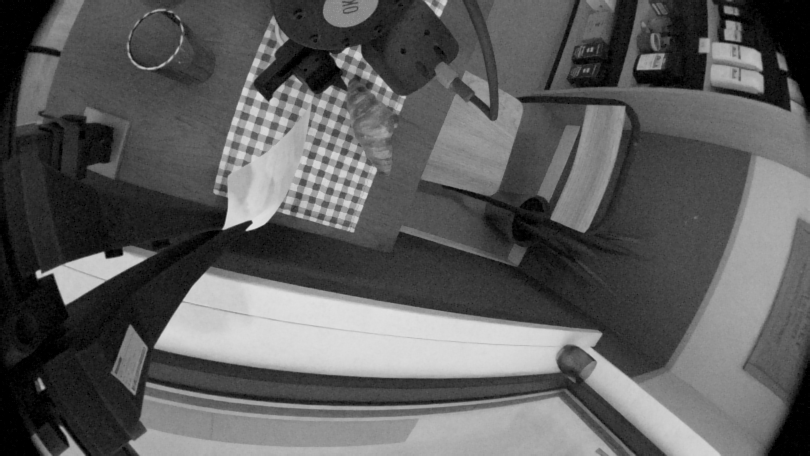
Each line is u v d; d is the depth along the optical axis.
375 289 0.581
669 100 0.750
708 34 0.543
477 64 1.196
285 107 0.384
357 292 0.536
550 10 1.208
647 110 0.902
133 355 0.052
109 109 0.283
